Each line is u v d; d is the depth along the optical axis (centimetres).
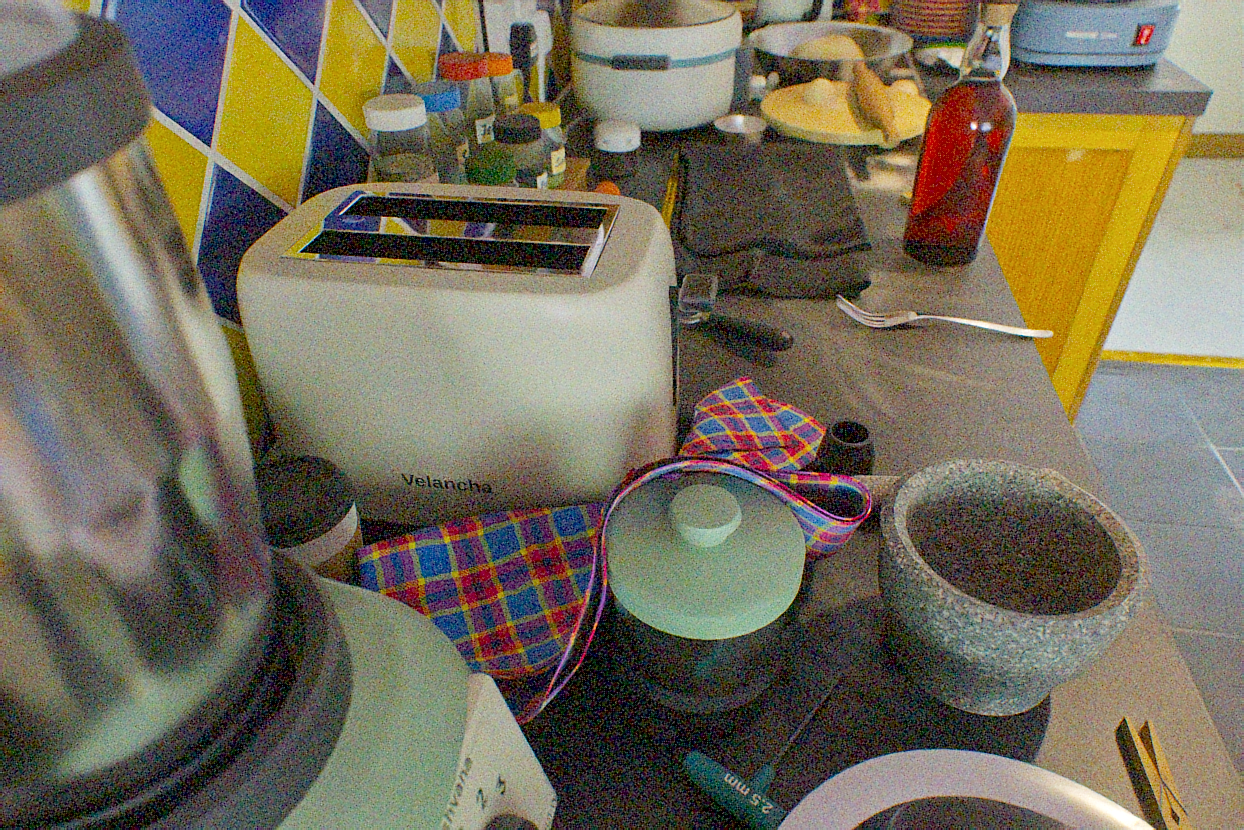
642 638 40.1
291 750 24.4
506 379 45.9
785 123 115.0
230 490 21.3
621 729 43.7
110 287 16.4
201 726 22.9
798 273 83.8
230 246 55.8
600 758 42.4
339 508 43.4
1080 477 59.5
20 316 14.9
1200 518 184.5
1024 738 43.1
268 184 59.5
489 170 73.4
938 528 47.9
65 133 14.7
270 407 51.5
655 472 41.4
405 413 48.5
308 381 48.4
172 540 19.3
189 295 19.3
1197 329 249.1
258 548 23.8
